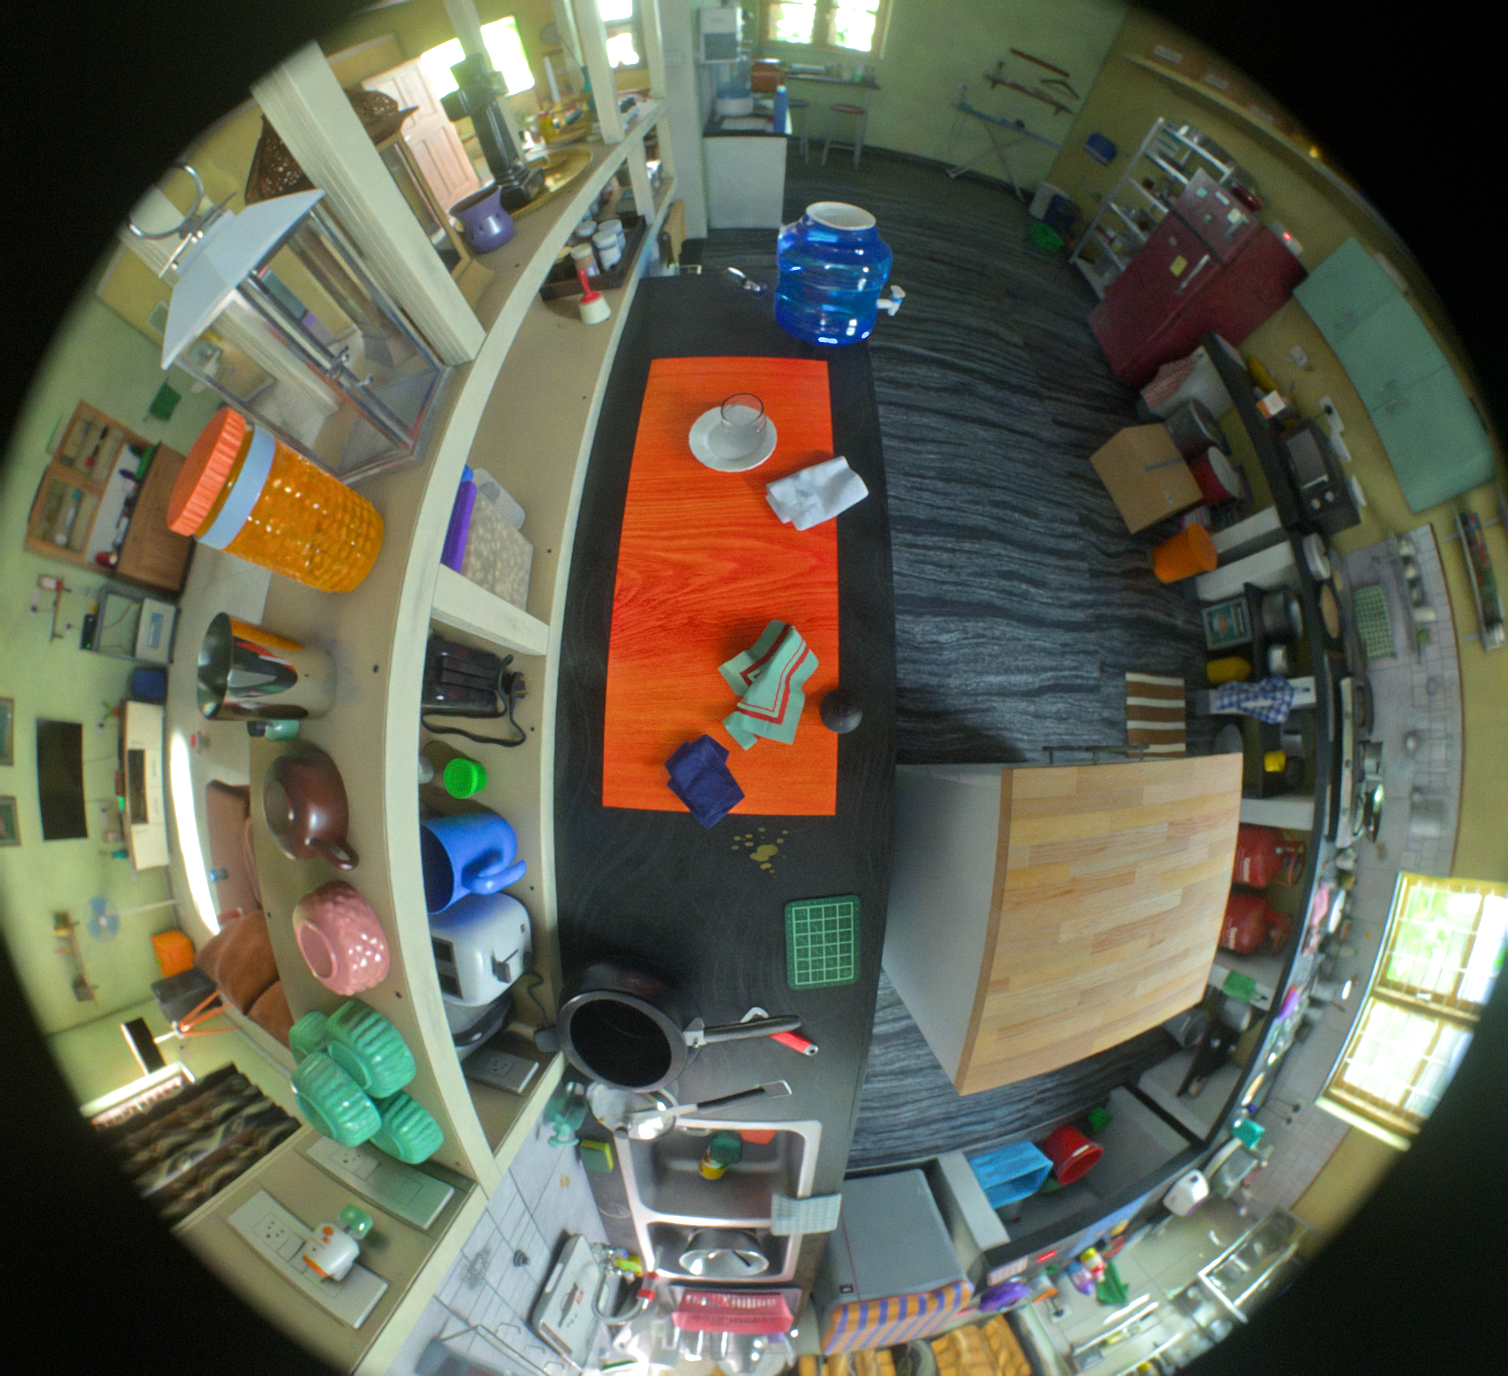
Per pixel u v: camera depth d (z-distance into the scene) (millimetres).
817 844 712
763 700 716
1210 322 960
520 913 608
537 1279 258
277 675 236
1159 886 600
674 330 807
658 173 778
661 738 723
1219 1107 720
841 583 752
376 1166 202
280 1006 626
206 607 1564
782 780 719
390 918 302
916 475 1648
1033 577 1617
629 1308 437
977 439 1676
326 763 304
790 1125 651
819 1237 601
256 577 1584
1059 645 1592
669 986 592
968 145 1686
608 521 758
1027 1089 1395
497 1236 256
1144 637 1606
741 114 1112
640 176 625
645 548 752
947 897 804
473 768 623
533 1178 424
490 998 480
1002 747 1551
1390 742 524
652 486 764
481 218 316
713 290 824
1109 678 1584
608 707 726
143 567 1043
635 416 781
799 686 724
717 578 749
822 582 750
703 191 1465
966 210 1949
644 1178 677
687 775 705
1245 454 1284
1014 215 1987
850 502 758
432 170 1317
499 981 489
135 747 1075
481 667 589
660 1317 491
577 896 697
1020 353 1751
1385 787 529
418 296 239
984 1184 1087
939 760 1544
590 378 738
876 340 1724
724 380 790
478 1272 170
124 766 937
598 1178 621
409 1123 244
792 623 743
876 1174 1273
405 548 335
